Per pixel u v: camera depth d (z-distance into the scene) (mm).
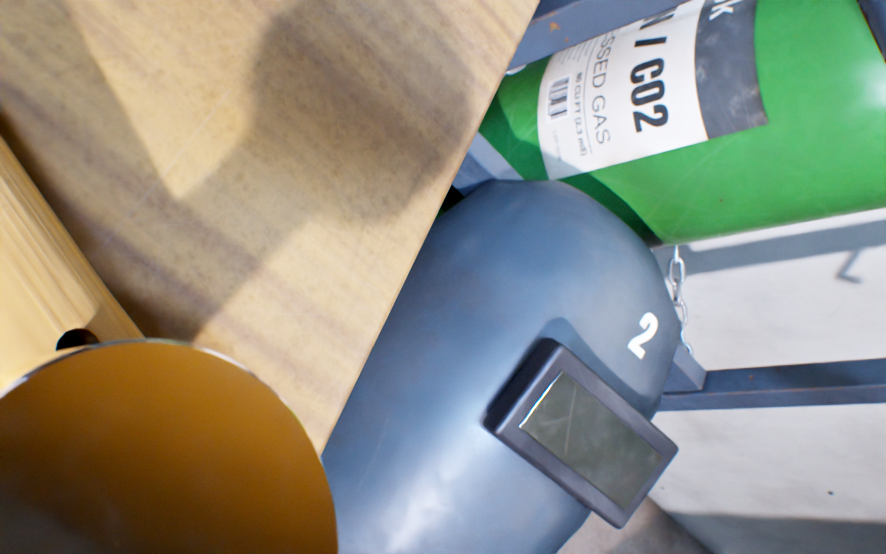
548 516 620
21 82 216
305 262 260
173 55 241
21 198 187
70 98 223
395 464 599
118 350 125
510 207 650
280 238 256
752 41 618
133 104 233
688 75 651
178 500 128
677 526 1837
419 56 296
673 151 670
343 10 279
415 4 298
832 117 592
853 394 741
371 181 278
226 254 245
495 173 691
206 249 241
